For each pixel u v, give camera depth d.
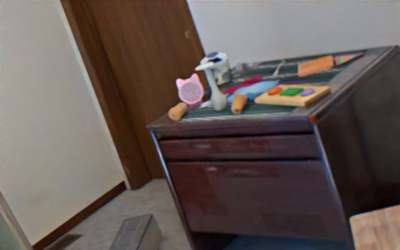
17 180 4.877
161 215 4.758
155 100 5.032
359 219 2.287
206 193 3.739
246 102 3.580
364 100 3.337
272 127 3.305
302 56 3.923
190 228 3.916
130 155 5.262
